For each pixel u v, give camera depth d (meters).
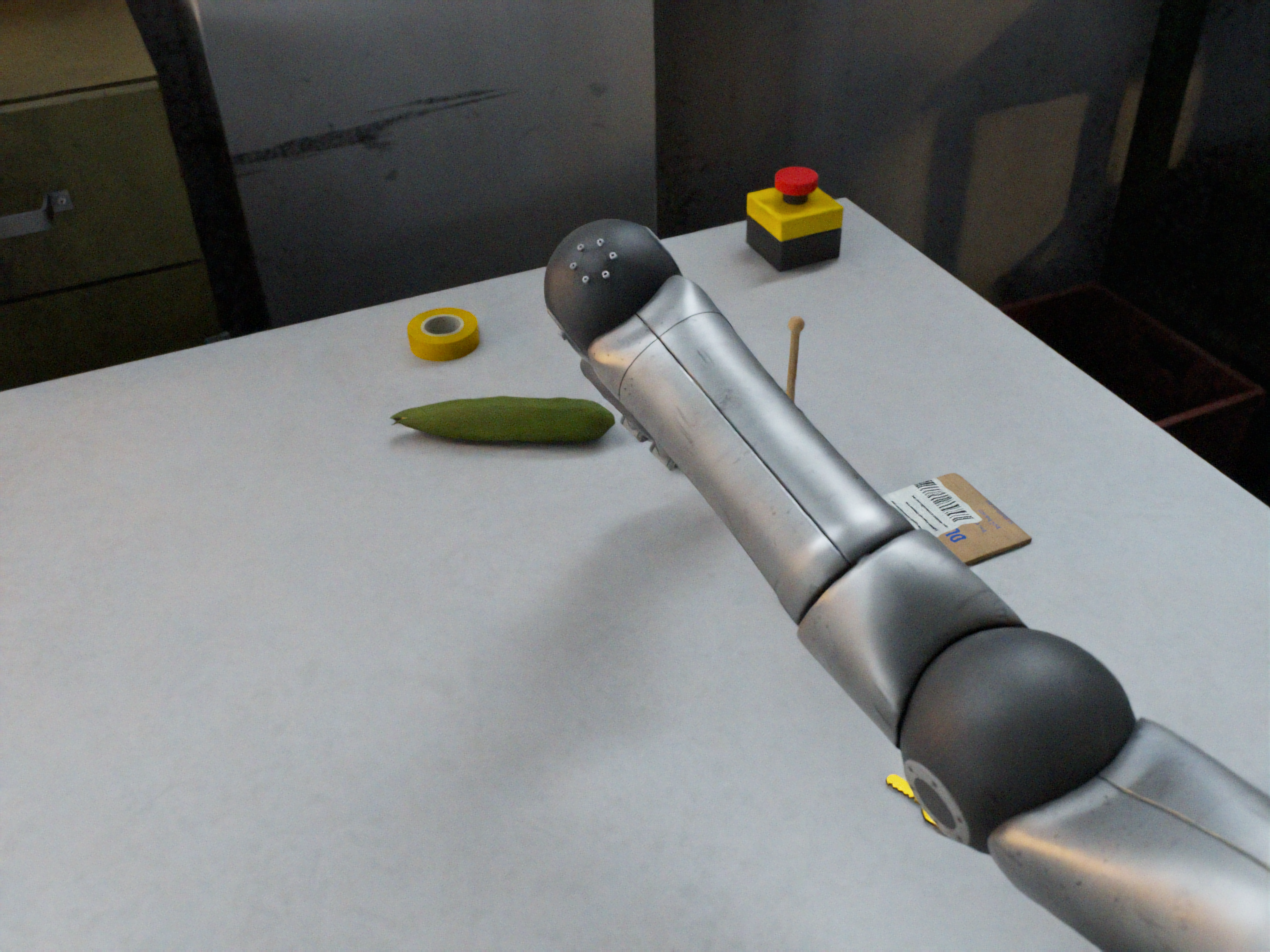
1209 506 0.920
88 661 0.826
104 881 0.693
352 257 1.476
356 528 0.926
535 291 1.197
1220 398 1.959
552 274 0.665
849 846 0.698
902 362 1.082
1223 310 2.190
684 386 0.620
